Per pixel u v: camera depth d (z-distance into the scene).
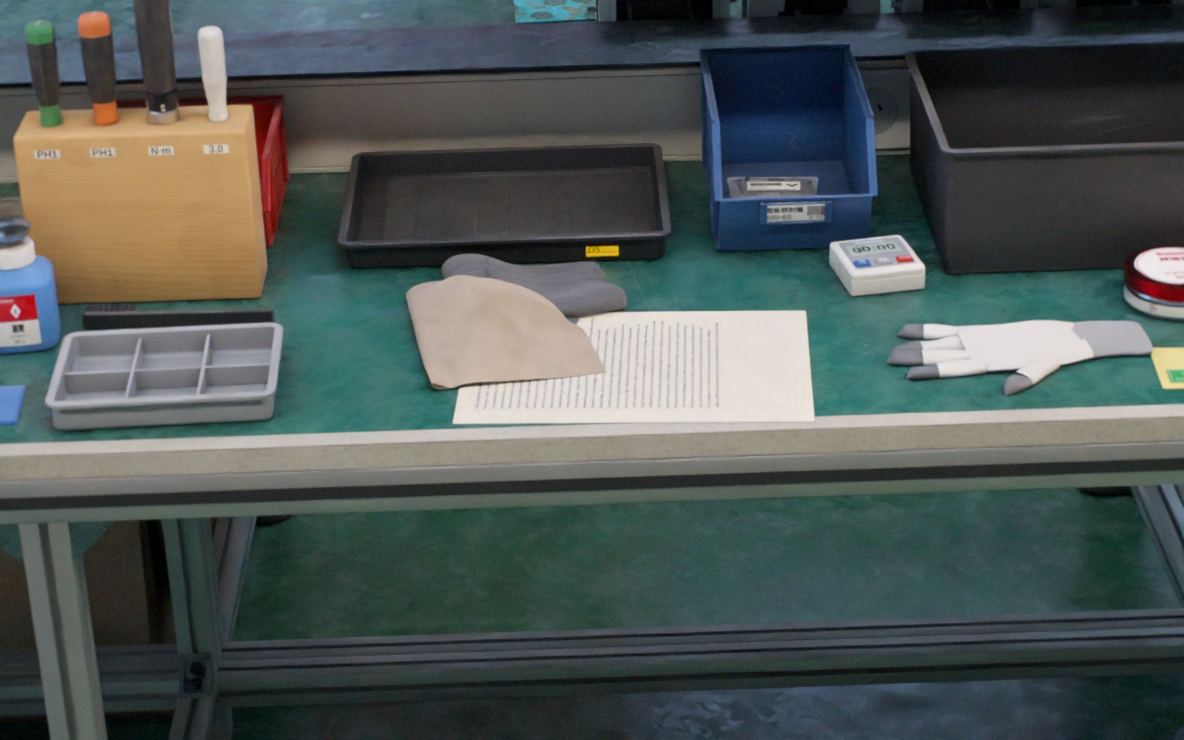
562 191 2.522
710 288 2.321
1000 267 2.332
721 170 2.349
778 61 2.527
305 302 2.313
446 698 2.924
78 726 2.184
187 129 2.253
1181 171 2.292
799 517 3.538
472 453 2.078
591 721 3.108
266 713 3.139
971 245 2.320
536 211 2.477
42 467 2.071
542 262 2.377
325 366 2.196
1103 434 2.088
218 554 3.150
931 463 2.093
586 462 2.084
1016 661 2.925
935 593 3.353
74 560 2.119
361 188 2.527
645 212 2.470
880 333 2.230
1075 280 2.319
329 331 2.258
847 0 2.742
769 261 2.371
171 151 2.253
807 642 2.944
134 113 2.292
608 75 2.550
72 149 2.250
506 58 2.574
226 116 2.272
